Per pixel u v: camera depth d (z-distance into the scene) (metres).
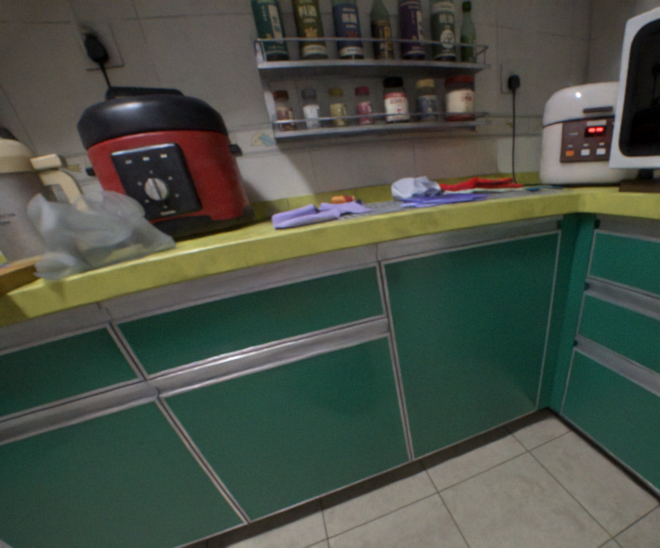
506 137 1.049
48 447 0.482
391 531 0.788
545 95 1.027
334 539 0.780
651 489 0.798
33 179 0.537
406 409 0.780
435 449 0.900
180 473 0.613
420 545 0.749
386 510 0.842
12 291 0.361
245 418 0.616
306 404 0.658
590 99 0.682
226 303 0.505
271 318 0.546
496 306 0.740
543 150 0.828
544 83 1.005
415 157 0.969
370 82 0.823
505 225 0.645
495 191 0.793
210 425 0.592
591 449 0.948
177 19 0.607
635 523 0.729
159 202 0.522
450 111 0.875
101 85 0.608
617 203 0.592
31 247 0.555
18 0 0.501
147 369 0.499
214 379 0.559
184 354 0.513
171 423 0.557
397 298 0.627
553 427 1.049
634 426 0.732
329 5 0.702
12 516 0.504
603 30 0.931
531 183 1.155
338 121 0.779
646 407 0.688
